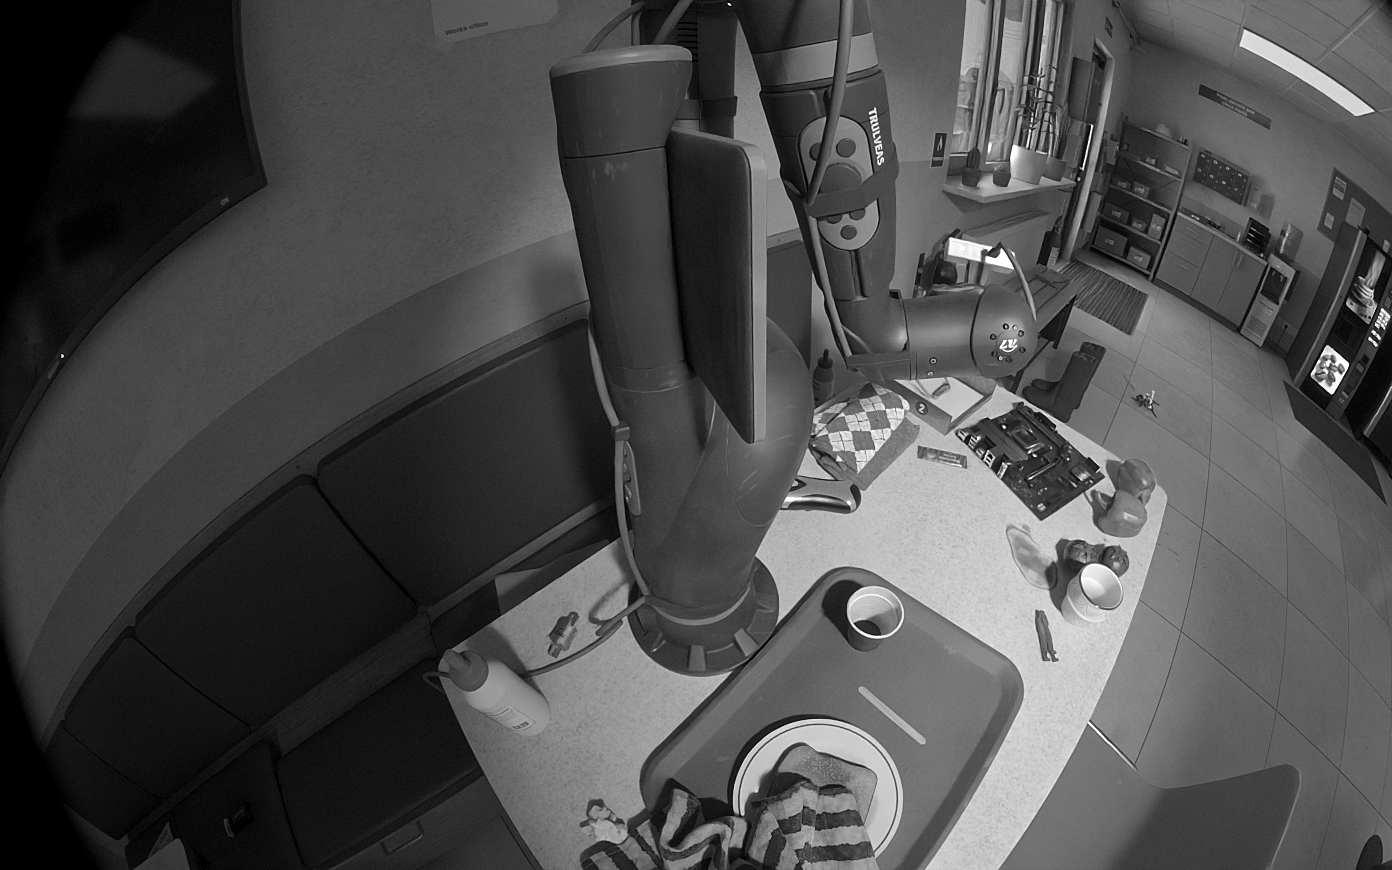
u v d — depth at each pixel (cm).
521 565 99.4
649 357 30.0
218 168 23.0
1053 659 54.2
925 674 54.5
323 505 61.0
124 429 25.3
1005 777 44.1
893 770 44.6
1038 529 70.6
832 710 51.8
